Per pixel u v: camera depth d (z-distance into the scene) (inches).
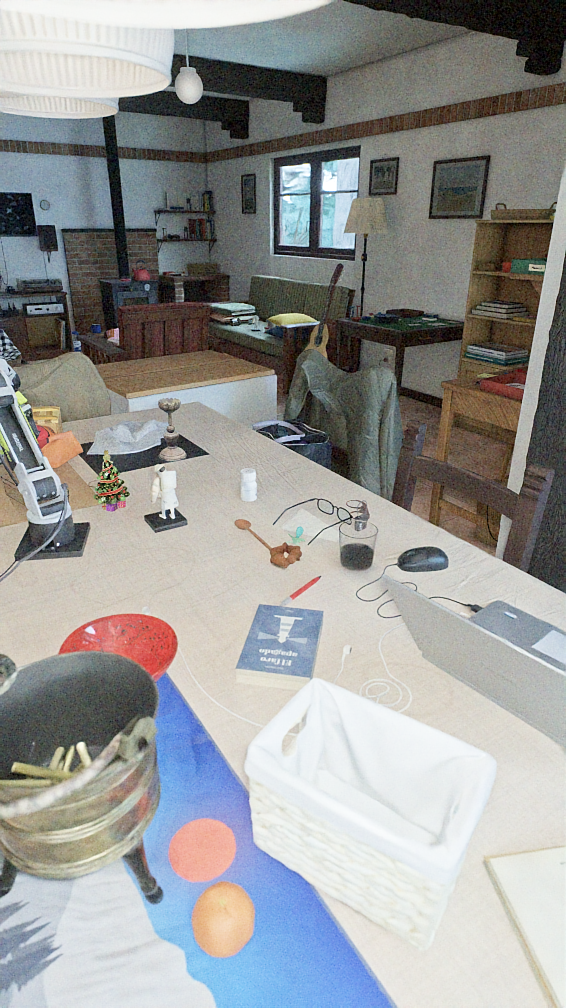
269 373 113.92
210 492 64.46
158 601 45.92
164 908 25.35
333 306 221.72
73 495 63.27
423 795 27.51
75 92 33.23
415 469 63.24
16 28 23.98
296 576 49.21
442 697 36.70
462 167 173.36
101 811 22.52
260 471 69.91
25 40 24.14
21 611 44.71
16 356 125.47
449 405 111.78
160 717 35.13
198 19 15.23
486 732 34.19
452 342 191.36
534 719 33.79
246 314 255.30
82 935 24.39
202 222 297.78
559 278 81.90
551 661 38.92
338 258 231.35
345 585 48.01
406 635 42.21
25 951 23.84
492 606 44.48
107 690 27.69
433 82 175.66
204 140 290.50
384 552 52.81
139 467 70.82
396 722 27.66
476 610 44.28
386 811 28.61
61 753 27.79
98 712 28.35
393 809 28.47
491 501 56.38
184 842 28.05
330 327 200.71
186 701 36.30
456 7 123.28
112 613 44.50
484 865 27.10
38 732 27.46
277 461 72.84
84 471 69.81
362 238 215.05
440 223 184.88
